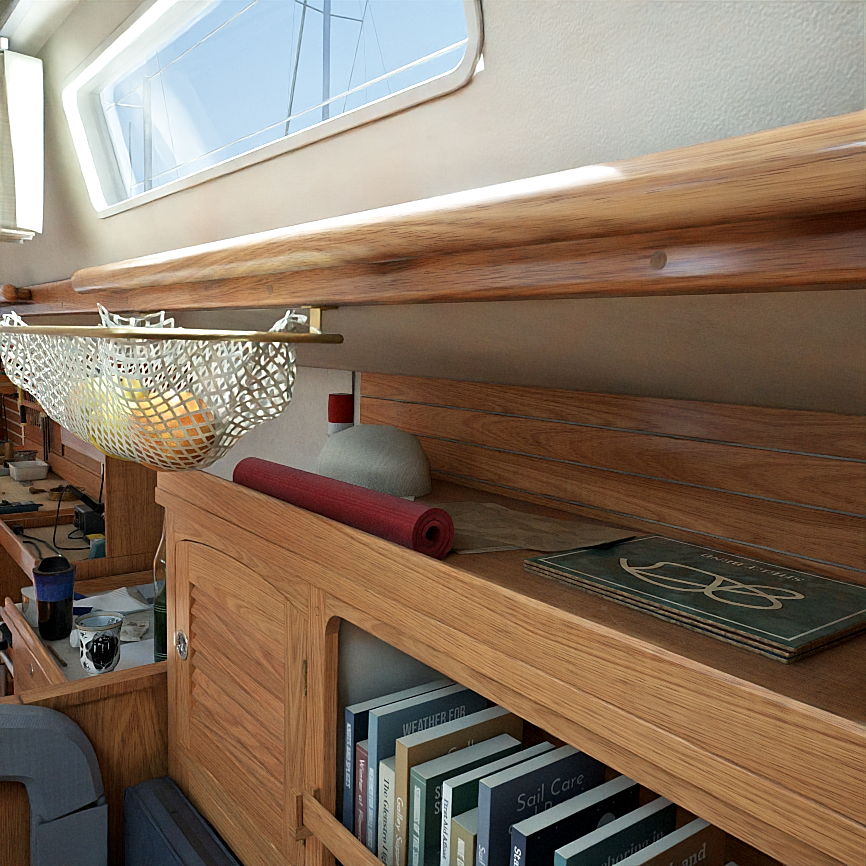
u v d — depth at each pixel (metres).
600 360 0.748
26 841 1.182
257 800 1.019
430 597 0.683
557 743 0.884
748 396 0.821
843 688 0.563
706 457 0.957
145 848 1.143
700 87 0.363
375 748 0.831
